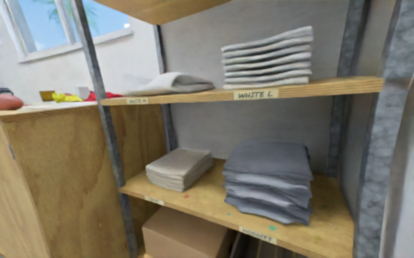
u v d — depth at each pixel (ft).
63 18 4.786
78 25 2.131
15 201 2.308
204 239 2.571
